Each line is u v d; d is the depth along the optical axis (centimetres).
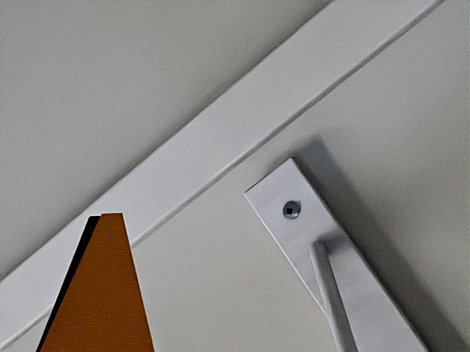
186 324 25.1
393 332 21.5
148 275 25.6
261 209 23.1
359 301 21.9
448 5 21.2
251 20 23.8
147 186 24.2
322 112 22.9
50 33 27.0
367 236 22.4
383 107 22.1
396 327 21.4
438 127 21.5
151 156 24.1
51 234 27.3
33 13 27.3
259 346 24.0
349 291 22.0
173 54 25.0
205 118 23.2
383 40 20.8
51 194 27.3
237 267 24.2
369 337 21.8
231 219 24.3
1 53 28.0
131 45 25.6
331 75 21.5
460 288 21.3
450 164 21.3
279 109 22.2
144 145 25.5
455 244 21.4
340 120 22.7
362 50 21.1
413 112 21.7
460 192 21.3
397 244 22.1
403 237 22.0
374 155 22.3
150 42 25.3
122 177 26.0
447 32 21.3
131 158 25.8
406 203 21.9
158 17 25.2
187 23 24.7
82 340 7.2
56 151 27.1
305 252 22.5
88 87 26.4
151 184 24.1
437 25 21.4
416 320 21.9
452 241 21.4
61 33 26.8
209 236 24.6
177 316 25.2
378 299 21.6
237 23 24.0
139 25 25.5
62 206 27.1
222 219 24.4
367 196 22.4
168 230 25.3
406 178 21.9
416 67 21.7
